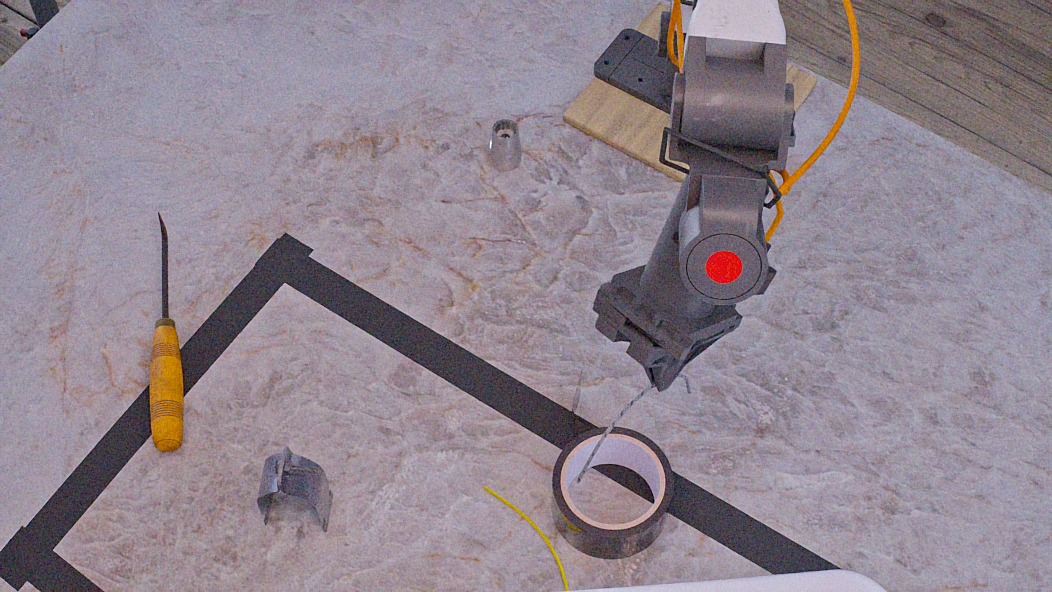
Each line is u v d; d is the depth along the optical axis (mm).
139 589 1116
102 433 1192
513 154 1318
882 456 1173
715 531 1140
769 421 1193
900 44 2480
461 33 1429
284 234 1299
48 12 1856
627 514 1149
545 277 1272
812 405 1200
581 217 1306
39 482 1167
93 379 1220
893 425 1188
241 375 1222
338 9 1449
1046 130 2375
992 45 2482
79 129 1371
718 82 894
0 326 1250
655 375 1047
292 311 1256
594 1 1451
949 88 2425
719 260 877
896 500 1151
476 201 1317
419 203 1316
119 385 1217
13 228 1308
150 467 1175
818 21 2508
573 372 1220
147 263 1285
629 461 1161
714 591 763
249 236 1299
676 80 909
